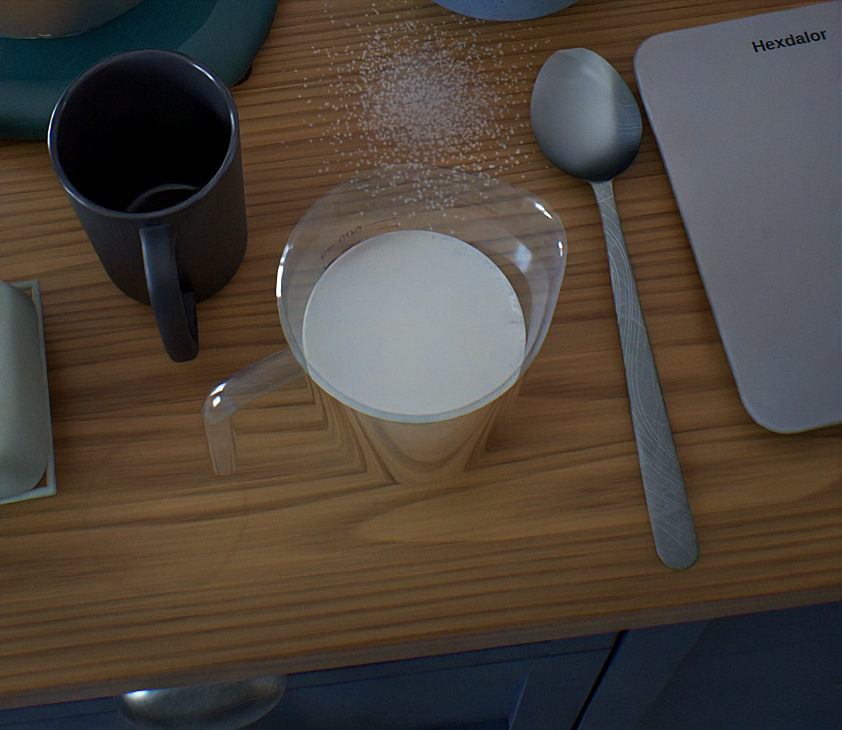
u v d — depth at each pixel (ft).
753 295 2.621
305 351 2.420
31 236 2.807
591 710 3.529
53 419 2.633
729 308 2.611
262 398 2.634
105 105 2.589
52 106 2.820
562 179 2.812
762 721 4.138
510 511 2.518
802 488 2.512
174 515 2.541
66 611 2.472
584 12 2.988
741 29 2.883
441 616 2.440
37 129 2.829
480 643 2.493
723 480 2.525
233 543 2.514
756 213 2.696
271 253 2.767
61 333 2.711
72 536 2.532
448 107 2.898
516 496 2.530
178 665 2.424
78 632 2.455
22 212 2.832
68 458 2.598
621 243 2.680
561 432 2.579
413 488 2.545
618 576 2.458
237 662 2.426
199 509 2.544
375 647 2.434
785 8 2.970
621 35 2.958
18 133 2.836
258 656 2.425
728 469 2.534
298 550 2.503
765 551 2.465
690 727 4.080
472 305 2.447
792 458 2.538
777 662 3.451
